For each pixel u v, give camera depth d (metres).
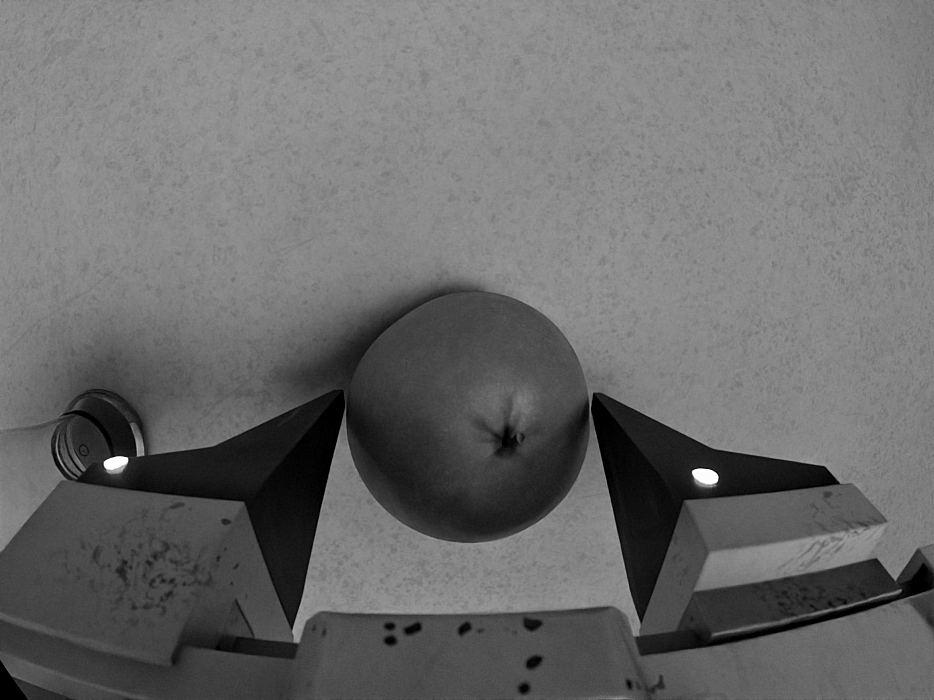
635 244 0.188
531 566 0.187
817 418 0.212
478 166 0.174
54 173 0.141
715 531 0.070
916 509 0.233
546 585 0.189
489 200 0.176
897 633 0.061
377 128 0.166
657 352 0.192
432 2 0.167
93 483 0.067
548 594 0.189
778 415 0.207
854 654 0.059
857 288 0.213
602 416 0.128
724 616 0.066
